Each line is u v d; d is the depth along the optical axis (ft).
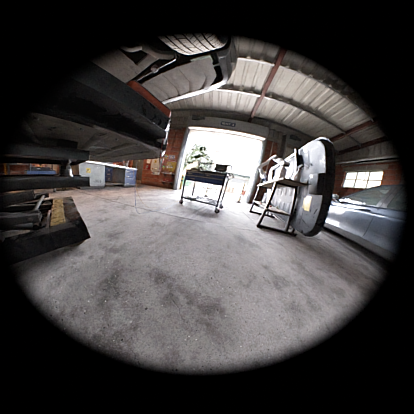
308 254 2.116
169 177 14.176
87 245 1.286
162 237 2.309
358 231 2.011
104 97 0.281
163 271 1.325
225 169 5.761
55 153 0.546
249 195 12.457
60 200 1.603
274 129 9.862
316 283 1.016
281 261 1.857
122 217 2.836
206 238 2.649
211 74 1.152
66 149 0.647
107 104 0.359
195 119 9.918
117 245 1.606
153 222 3.010
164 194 8.779
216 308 0.807
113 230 2.041
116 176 9.142
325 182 1.756
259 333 0.411
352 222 2.467
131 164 14.318
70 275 0.625
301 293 0.889
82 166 4.647
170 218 3.611
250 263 1.791
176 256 1.752
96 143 0.940
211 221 4.047
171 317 0.621
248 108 7.525
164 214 3.898
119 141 0.962
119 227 2.247
